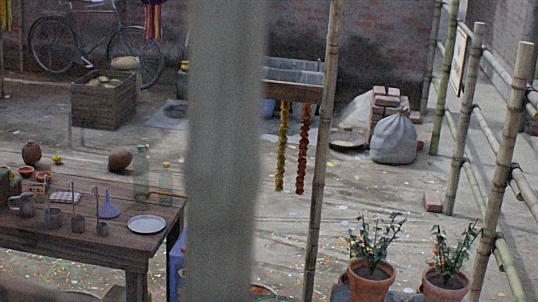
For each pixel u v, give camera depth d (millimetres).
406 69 6970
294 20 6988
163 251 3893
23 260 3648
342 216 4518
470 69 4259
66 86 7119
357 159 5586
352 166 5424
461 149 4445
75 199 2640
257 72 399
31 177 2834
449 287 2483
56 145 5404
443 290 2410
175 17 7187
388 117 5486
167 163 2616
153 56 7384
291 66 7054
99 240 2357
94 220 2502
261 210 4525
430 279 2546
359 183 5091
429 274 2569
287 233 4228
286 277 3714
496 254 3228
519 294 2746
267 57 7079
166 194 2424
